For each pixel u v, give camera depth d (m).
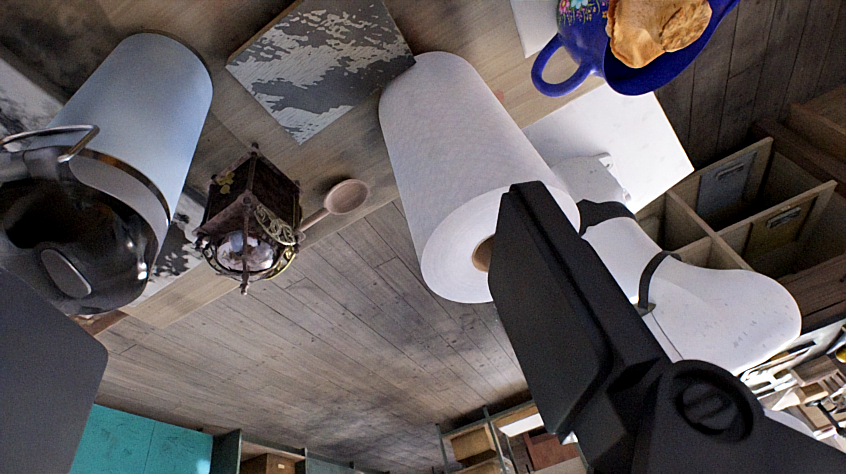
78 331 0.077
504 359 2.972
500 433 3.852
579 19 0.327
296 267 1.798
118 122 0.228
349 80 0.379
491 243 0.328
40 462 0.064
